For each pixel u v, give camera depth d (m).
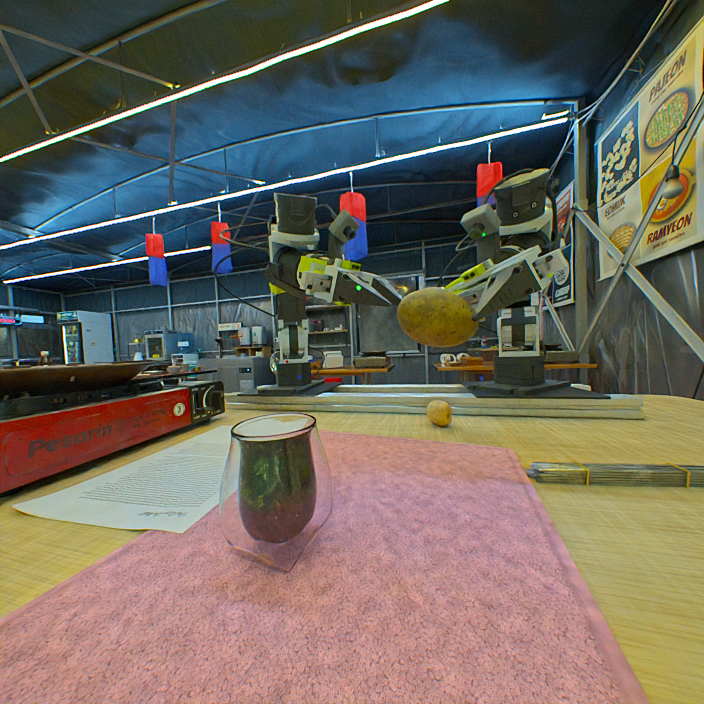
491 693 0.106
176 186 3.060
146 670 0.119
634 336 3.217
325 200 3.544
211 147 2.632
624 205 1.553
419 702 0.104
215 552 0.189
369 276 0.379
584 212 1.825
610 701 0.102
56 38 1.673
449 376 4.095
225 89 1.988
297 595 0.153
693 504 0.226
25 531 0.227
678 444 0.355
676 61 1.225
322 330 4.283
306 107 2.116
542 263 0.265
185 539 0.203
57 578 0.176
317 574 0.167
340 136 2.458
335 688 0.110
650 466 0.265
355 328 4.384
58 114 2.136
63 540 0.213
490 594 0.148
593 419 0.483
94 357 5.385
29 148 1.970
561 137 2.154
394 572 0.166
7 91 1.970
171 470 0.337
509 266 0.279
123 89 1.719
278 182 2.501
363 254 2.404
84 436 0.342
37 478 0.298
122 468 0.349
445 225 3.969
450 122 2.209
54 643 0.132
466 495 0.248
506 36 1.511
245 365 4.204
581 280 1.912
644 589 0.151
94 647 0.129
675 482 0.254
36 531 0.226
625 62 1.561
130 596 0.156
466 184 3.018
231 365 4.272
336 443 0.402
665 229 1.303
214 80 1.544
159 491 0.285
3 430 0.274
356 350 4.398
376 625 0.134
